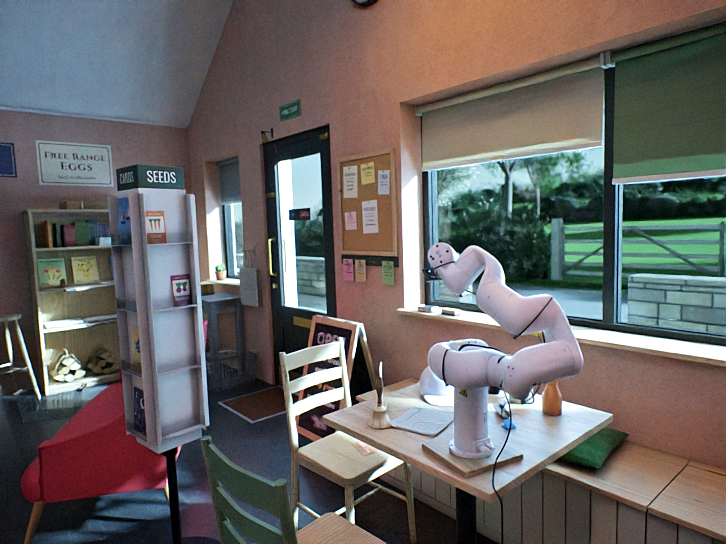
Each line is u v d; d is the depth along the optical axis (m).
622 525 1.695
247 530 1.154
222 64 4.592
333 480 1.956
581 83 2.265
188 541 2.190
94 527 2.346
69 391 4.393
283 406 3.835
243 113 4.368
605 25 2.011
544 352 1.064
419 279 3.109
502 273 1.255
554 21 2.170
